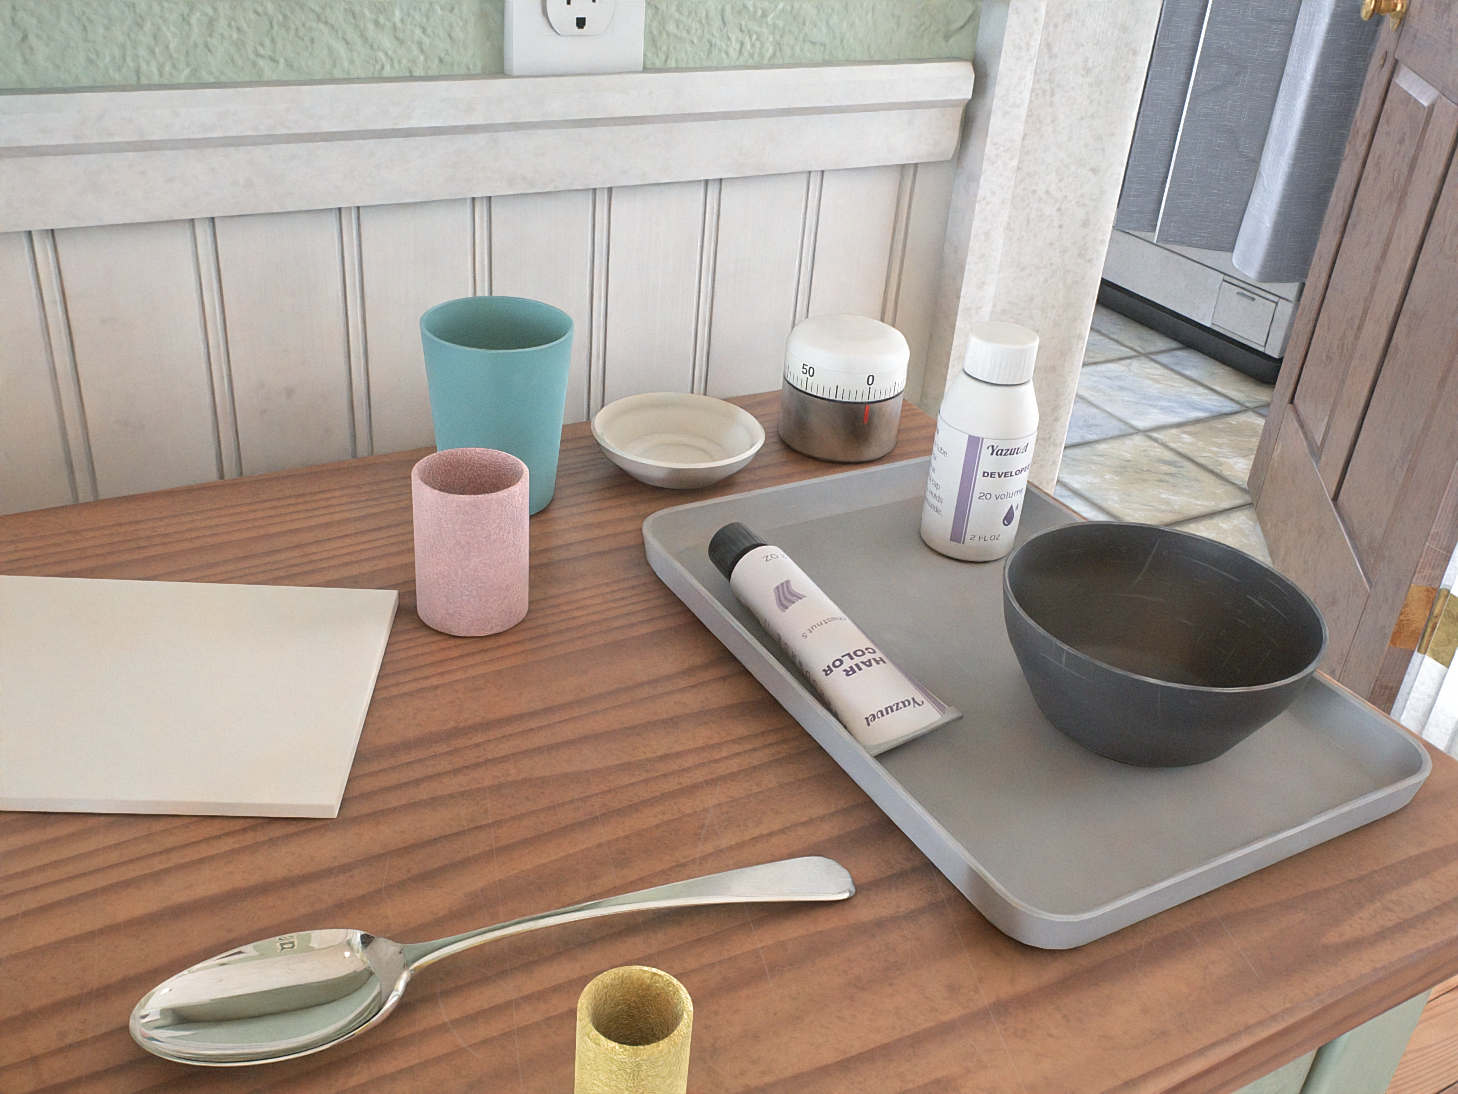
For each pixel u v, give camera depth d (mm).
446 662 529
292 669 506
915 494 668
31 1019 374
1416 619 1711
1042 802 476
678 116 684
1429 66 1919
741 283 768
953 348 841
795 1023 392
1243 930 438
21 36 544
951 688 531
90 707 479
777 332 796
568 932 415
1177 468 2623
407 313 678
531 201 683
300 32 594
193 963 394
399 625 548
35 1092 355
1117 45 803
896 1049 387
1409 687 1760
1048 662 470
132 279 607
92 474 638
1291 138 2646
